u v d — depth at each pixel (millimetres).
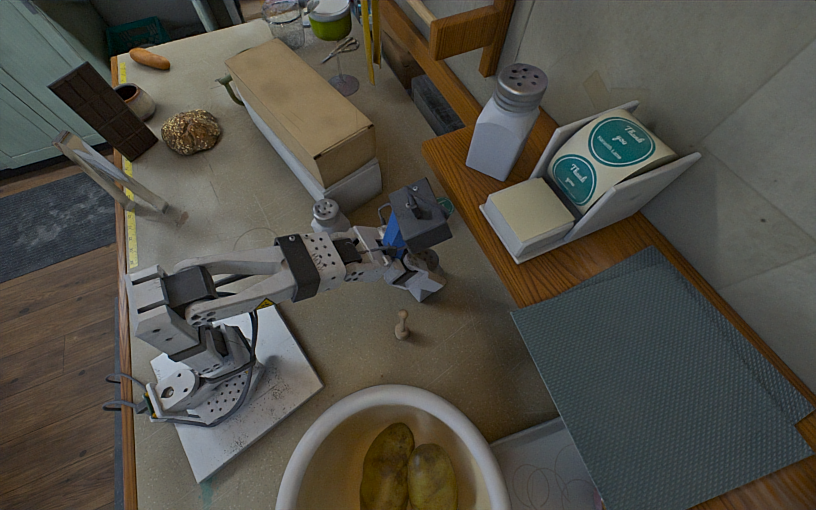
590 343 249
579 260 286
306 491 310
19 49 1354
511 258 289
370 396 290
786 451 214
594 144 243
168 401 362
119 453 1189
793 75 188
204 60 798
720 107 225
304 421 428
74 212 1698
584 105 325
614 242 294
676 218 281
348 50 798
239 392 419
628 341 249
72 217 1683
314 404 437
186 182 621
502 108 266
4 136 1586
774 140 206
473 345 468
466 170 336
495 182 328
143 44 1892
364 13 553
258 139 669
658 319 256
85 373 1326
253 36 841
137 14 1884
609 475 210
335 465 376
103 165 482
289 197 599
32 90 1482
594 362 242
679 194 271
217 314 248
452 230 557
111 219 1670
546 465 396
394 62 904
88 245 1603
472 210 313
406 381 448
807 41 179
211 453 401
